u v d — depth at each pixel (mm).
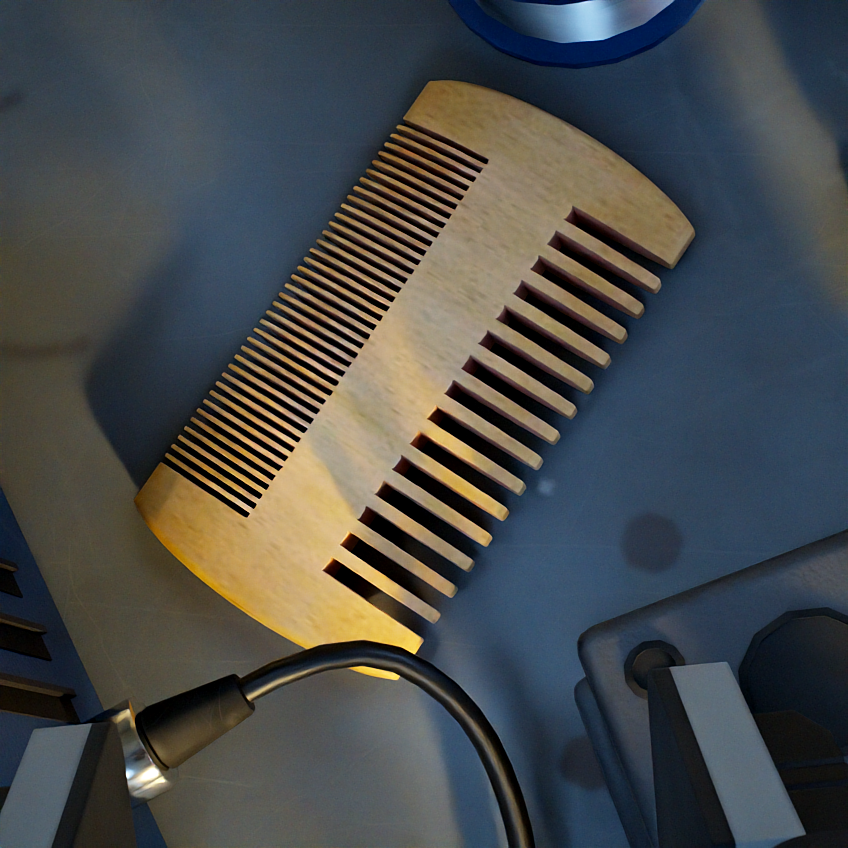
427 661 324
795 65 359
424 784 344
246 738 351
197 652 355
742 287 352
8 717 295
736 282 353
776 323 350
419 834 343
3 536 340
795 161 355
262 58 376
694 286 354
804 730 172
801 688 272
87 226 375
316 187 369
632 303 347
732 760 158
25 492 367
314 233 367
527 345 347
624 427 351
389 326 351
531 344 347
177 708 319
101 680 357
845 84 356
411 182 358
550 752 342
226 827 348
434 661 348
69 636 346
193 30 379
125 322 370
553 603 347
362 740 347
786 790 162
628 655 277
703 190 357
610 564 346
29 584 340
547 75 366
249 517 349
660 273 355
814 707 271
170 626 357
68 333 371
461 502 353
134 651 357
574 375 346
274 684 320
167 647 356
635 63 364
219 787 350
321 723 349
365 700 349
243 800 349
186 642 356
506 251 350
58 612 347
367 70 372
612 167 350
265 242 369
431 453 356
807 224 353
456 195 357
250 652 354
